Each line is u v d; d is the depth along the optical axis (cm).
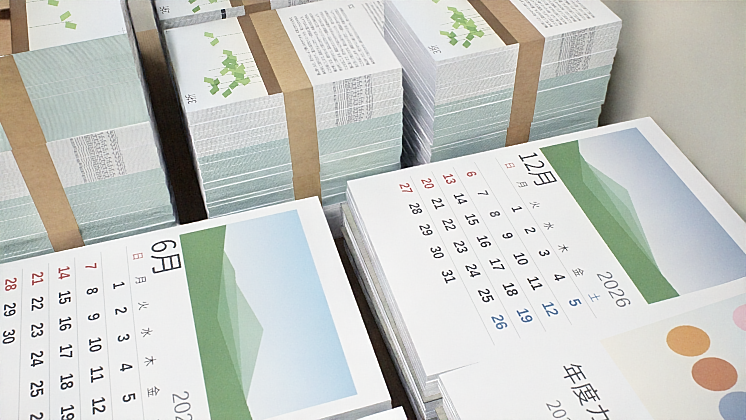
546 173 85.6
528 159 87.3
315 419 64.7
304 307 73.1
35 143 71.7
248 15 87.2
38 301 74.1
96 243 82.0
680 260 76.3
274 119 78.7
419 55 84.5
